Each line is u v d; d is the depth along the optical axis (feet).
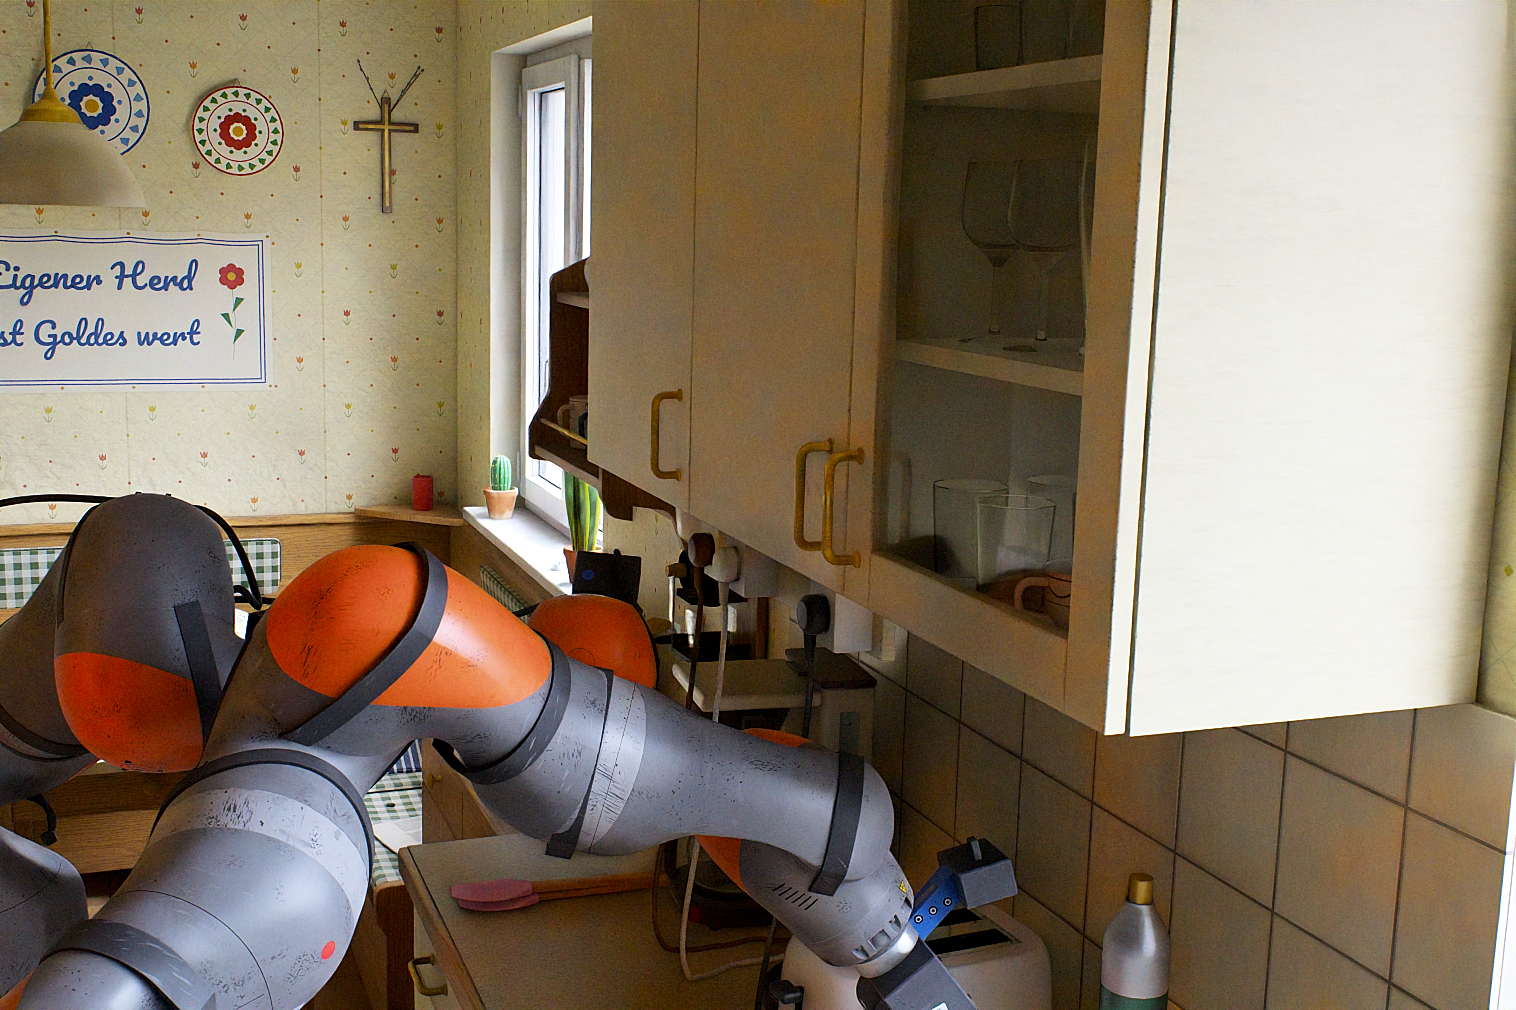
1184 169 3.698
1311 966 4.855
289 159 15.420
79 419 15.146
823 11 5.205
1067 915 6.096
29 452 15.043
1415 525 4.096
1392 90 3.861
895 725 7.380
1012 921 5.760
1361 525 4.037
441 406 16.293
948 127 5.061
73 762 5.328
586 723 4.062
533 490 14.579
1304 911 4.875
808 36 5.320
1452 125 3.938
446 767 10.007
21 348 14.860
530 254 14.534
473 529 15.404
